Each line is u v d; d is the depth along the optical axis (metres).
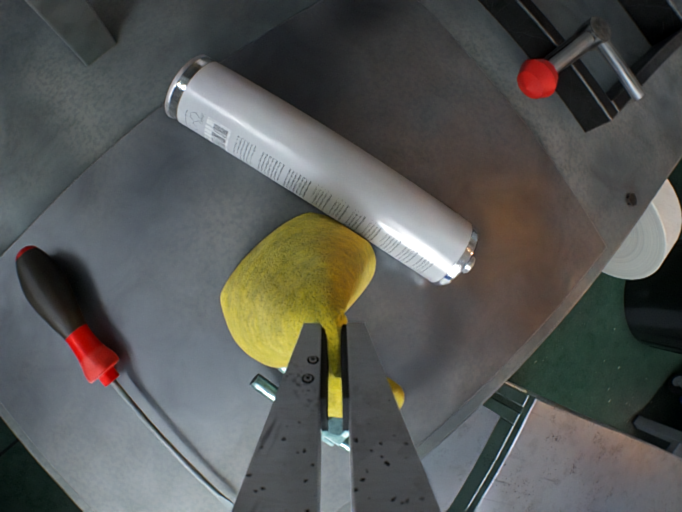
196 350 0.261
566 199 0.307
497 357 0.291
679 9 0.314
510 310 0.294
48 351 0.244
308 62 0.282
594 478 0.418
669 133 0.350
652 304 1.081
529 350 0.308
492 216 0.296
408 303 0.283
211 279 0.265
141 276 0.258
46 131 0.261
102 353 0.231
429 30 0.297
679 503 0.439
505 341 0.293
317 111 0.281
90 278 0.252
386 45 0.291
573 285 0.304
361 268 0.209
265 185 0.273
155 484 0.250
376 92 0.288
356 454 0.089
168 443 0.242
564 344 1.188
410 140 0.289
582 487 0.415
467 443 0.866
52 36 0.264
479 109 0.299
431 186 0.290
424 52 0.295
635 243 0.818
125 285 0.256
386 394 0.106
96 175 0.256
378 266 0.281
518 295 0.296
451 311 0.287
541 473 0.407
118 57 0.272
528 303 0.297
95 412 0.247
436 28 0.298
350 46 0.287
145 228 0.260
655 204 0.701
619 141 0.335
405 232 0.239
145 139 0.262
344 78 0.285
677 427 1.265
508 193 0.299
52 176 0.261
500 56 0.319
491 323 0.292
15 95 0.258
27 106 0.259
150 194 0.261
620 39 0.347
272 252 0.214
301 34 0.282
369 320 0.279
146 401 0.254
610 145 0.333
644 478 0.431
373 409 0.101
